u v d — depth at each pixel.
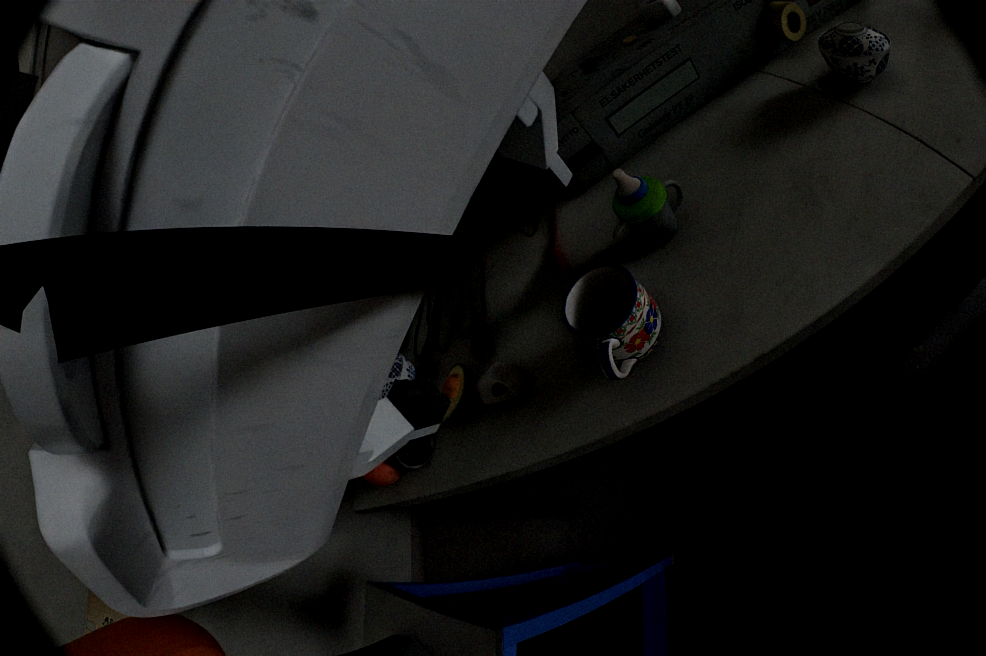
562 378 0.410
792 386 0.767
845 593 0.339
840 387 0.635
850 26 0.145
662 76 0.388
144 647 0.086
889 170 0.161
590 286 0.348
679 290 0.339
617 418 0.328
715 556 0.698
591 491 1.141
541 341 0.469
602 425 0.337
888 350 0.531
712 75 0.375
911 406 0.418
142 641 0.091
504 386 0.429
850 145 0.205
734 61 0.348
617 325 0.277
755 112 0.331
